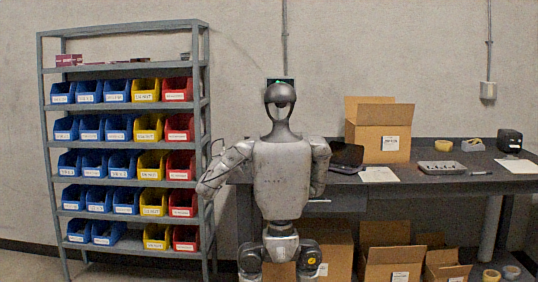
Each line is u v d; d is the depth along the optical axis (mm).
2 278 2399
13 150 2659
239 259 1535
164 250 2368
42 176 2677
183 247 2355
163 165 2332
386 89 2406
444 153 2244
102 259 2761
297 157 1418
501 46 2295
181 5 2393
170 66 2140
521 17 2246
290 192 1444
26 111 2594
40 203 2721
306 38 2383
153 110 2528
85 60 2496
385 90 2407
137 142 2243
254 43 2409
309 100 2451
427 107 2407
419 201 2523
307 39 2383
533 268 2350
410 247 1916
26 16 2465
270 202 1448
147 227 2438
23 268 2575
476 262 2272
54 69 2187
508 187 1743
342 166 1976
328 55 2393
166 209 2401
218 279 2614
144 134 2239
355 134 2034
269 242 1489
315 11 2348
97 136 2262
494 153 2212
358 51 2375
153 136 2237
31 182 2695
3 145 2659
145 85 2429
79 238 2402
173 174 2271
